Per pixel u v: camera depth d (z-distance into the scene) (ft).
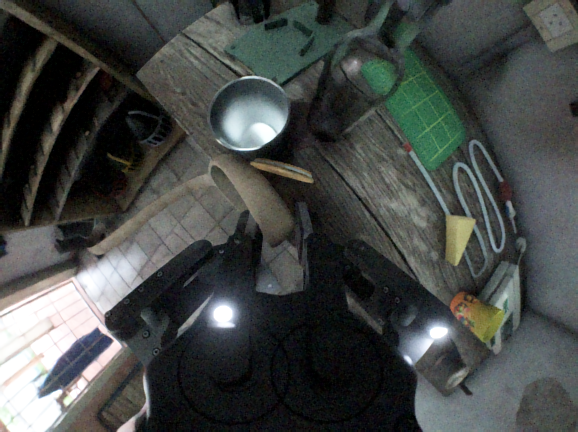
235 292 0.190
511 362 0.907
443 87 0.892
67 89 0.966
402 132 0.939
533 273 0.969
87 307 3.818
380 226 1.029
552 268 0.674
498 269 1.027
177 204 3.760
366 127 0.936
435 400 1.416
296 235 0.396
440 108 0.905
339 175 0.990
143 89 1.837
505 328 0.927
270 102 0.679
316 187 0.974
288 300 0.206
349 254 0.275
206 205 3.775
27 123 0.838
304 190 0.975
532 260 0.953
